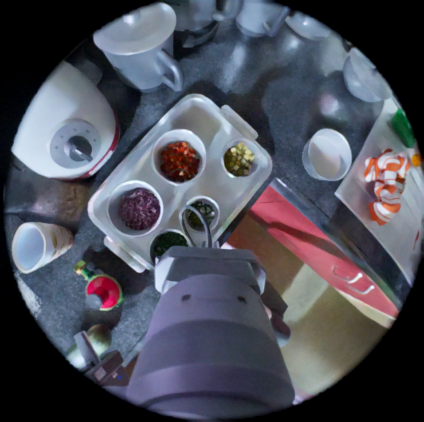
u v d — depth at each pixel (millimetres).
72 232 362
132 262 359
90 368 253
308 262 1137
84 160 278
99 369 239
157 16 242
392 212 407
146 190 368
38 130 217
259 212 907
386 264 473
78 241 364
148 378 67
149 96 386
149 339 93
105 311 370
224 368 66
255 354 75
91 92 271
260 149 397
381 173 463
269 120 424
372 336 1455
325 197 442
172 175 379
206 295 106
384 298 642
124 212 359
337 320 1386
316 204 439
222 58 410
